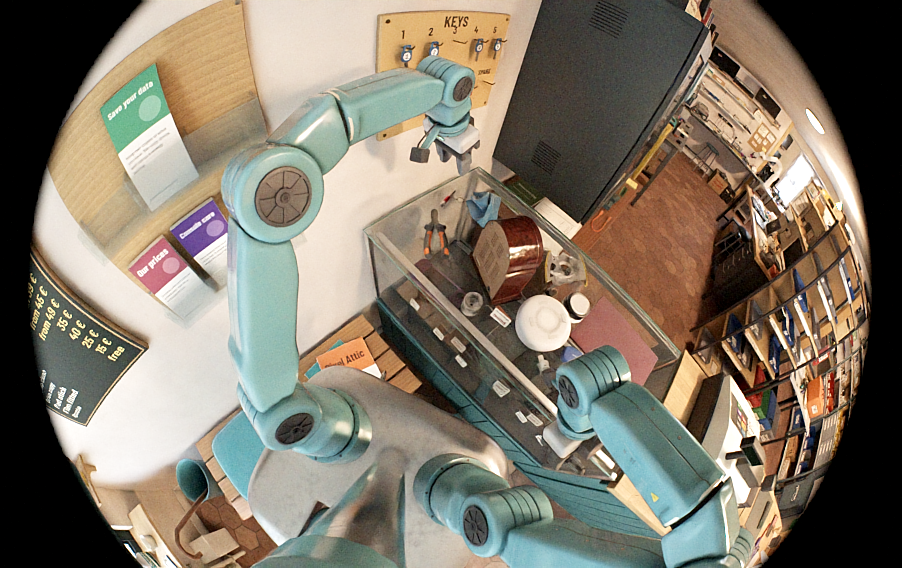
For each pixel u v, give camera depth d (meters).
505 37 0.577
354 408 0.498
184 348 0.544
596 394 0.263
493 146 1.008
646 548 0.153
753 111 2.254
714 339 1.763
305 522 0.403
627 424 0.212
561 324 0.689
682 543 0.109
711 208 3.139
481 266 0.752
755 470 0.357
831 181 1.239
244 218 0.206
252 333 0.263
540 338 0.664
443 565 0.399
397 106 0.290
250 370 0.274
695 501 0.123
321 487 0.446
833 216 0.802
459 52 0.524
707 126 2.880
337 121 0.241
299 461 0.463
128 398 0.410
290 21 0.261
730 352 1.400
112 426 0.357
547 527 0.260
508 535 0.276
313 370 1.049
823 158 1.055
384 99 0.267
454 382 1.084
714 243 2.706
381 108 0.274
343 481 0.461
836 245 0.481
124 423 0.410
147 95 0.161
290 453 0.467
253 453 0.822
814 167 1.653
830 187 1.391
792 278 0.924
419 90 0.295
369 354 1.113
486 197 0.887
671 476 0.153
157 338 0.446
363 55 0.406
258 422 0.308
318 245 0.735
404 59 0.438
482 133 0.891
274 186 0.213
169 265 0.370
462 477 0.418
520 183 1.303
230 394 0.858
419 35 0.425
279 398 0.321
